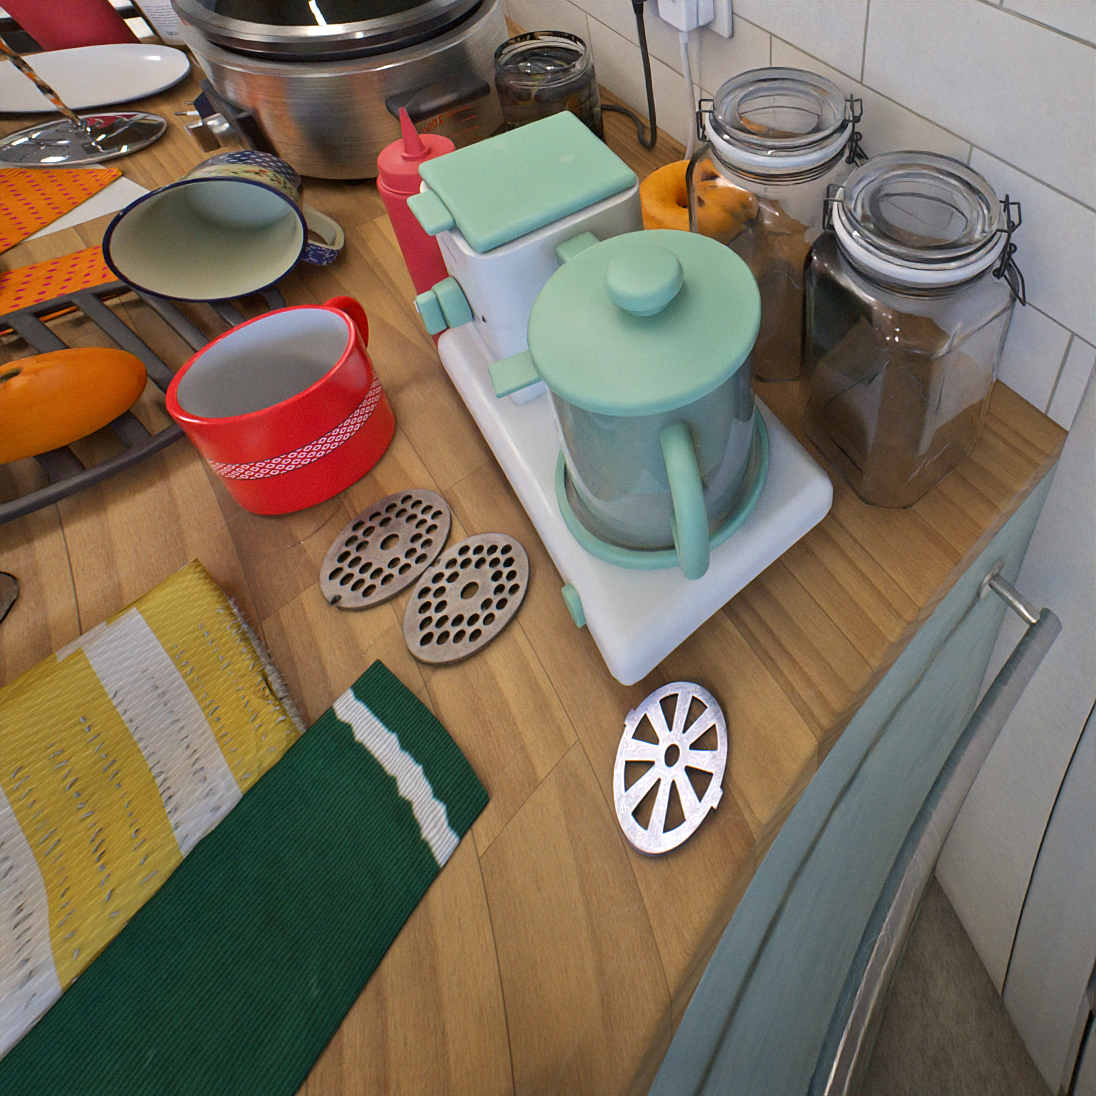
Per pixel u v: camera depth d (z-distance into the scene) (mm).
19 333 602
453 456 536
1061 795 798
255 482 486
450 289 497
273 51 656
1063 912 878
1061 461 599
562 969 378
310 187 748
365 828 406
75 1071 385
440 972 382
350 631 461
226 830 404
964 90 505
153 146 789
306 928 392
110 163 769
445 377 585
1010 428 567
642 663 415
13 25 907
